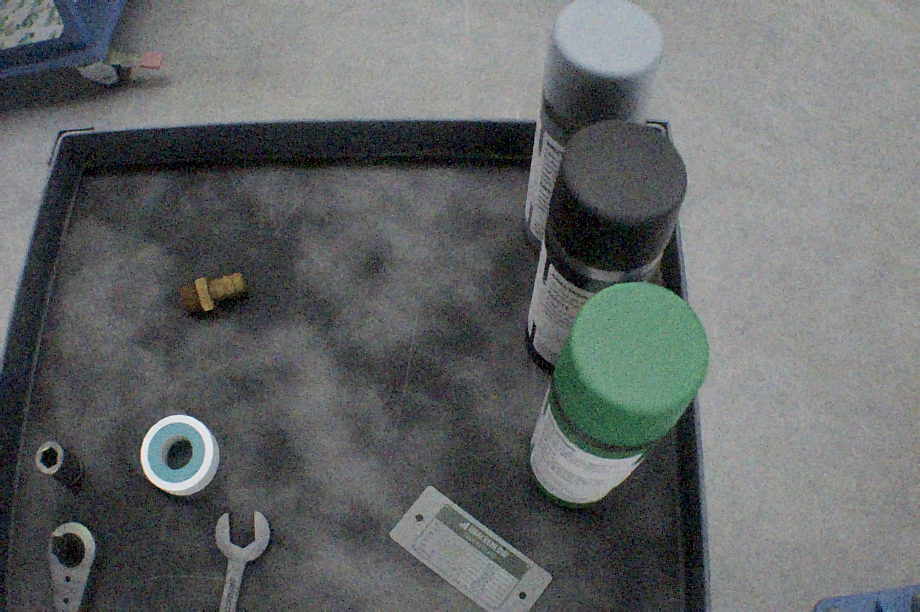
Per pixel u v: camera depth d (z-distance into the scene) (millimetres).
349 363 552
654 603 488
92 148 602
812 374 1444
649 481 520
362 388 545
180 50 1760
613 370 326
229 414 537
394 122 584
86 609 473
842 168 1638
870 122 1696
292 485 518
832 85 1737
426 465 524
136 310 567
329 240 591
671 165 367
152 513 507
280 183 611
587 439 369
